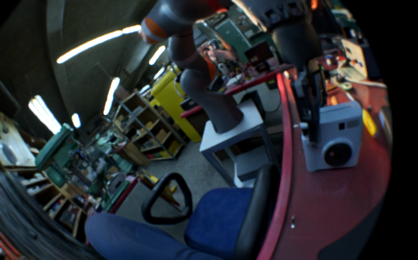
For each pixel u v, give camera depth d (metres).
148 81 8.446
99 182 0.794
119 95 2.167
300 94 0.102
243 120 0.746
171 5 0.186
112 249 0.184
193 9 0.188
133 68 5.272
